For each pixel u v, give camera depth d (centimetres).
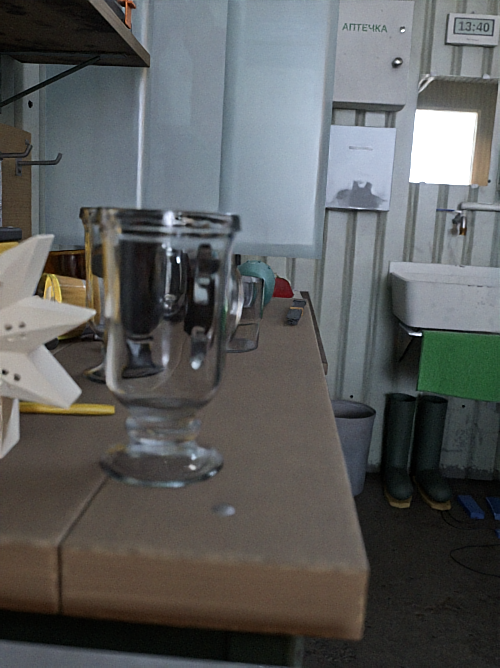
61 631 29.1
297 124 240.1
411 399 252.5
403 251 248.0
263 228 250.6
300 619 27.4
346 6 220.9
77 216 148.3
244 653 28.3
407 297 213.9
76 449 38.4
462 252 246.8
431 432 245.3
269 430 43.9
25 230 115.8
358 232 247.6
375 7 220.4
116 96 174.5
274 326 86.7
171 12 178.9
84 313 36.3
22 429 41.2
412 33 233.2
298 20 233.5
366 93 225.8
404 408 243.7
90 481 33.9
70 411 44.7
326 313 254.0
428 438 246.2
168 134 162.5
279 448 40.5
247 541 28.6
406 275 247.2
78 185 150.6
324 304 253.4
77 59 106.6
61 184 139.4
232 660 28.4
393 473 242.7
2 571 27.8
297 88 237.8
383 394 258.7
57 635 29.1
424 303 211.2
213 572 27.2
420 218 245.2
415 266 247.3
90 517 29.9
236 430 43.5
